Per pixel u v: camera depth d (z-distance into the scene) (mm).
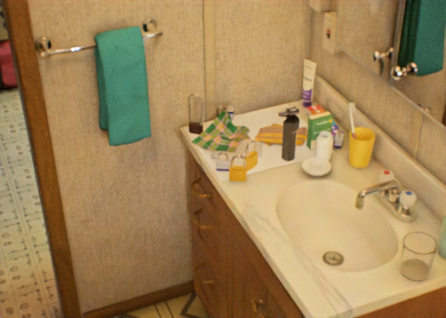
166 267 2719
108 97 2107
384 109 2095
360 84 2188
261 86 2450
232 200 1987
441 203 1886
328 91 2325
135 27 2074
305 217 2098
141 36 2068
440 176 1914
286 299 1822
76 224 2445
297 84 2507
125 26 2134
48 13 2021
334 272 1747
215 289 2428
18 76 2096
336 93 2296
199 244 2489
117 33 2050
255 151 2094
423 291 1726
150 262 2673
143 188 2478
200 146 2204
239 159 2148
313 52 2425
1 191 3402
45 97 2152
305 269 1757
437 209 1909
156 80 2274
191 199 2452
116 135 2165
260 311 2036
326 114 2153
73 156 2299
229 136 2217
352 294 1685
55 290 2855
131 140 2193
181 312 2750
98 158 2341
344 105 2249
